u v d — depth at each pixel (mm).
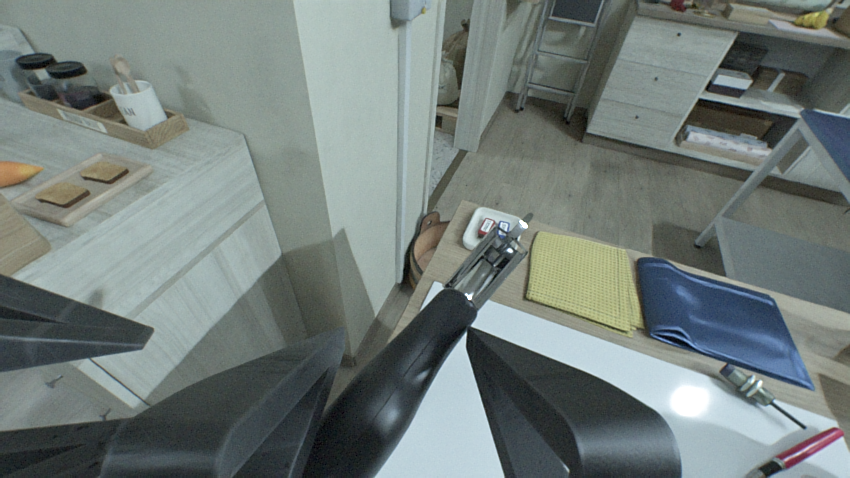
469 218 621
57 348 93
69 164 638
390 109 972
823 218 2266
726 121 2521
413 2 788
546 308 499
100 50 748
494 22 1947
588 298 509
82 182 594
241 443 68
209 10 592
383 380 123
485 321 474
